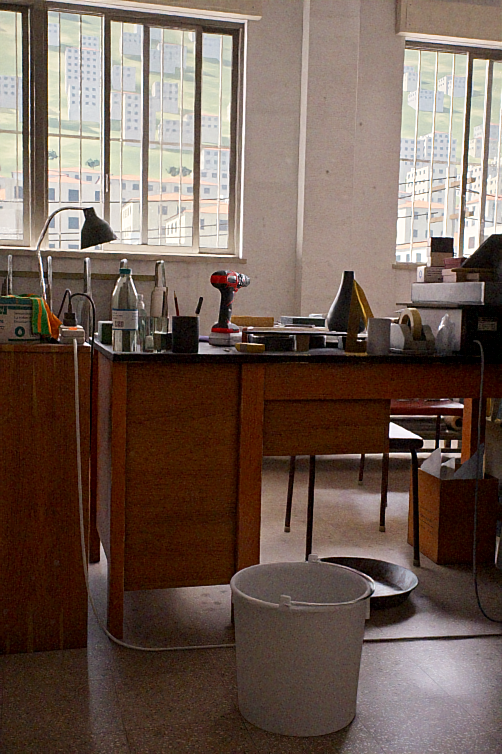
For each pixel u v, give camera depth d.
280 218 6.005
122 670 2.109
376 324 2.373
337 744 1.787
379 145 6.141
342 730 1.845
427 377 2.457
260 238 5.982
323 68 5.842
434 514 3.029
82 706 1.924
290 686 1.796
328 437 2.422
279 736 1.813
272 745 1.776
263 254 5.998
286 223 6.020
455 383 2.482
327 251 5.968
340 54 5.863
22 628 2.189
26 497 2.162
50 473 2.171
